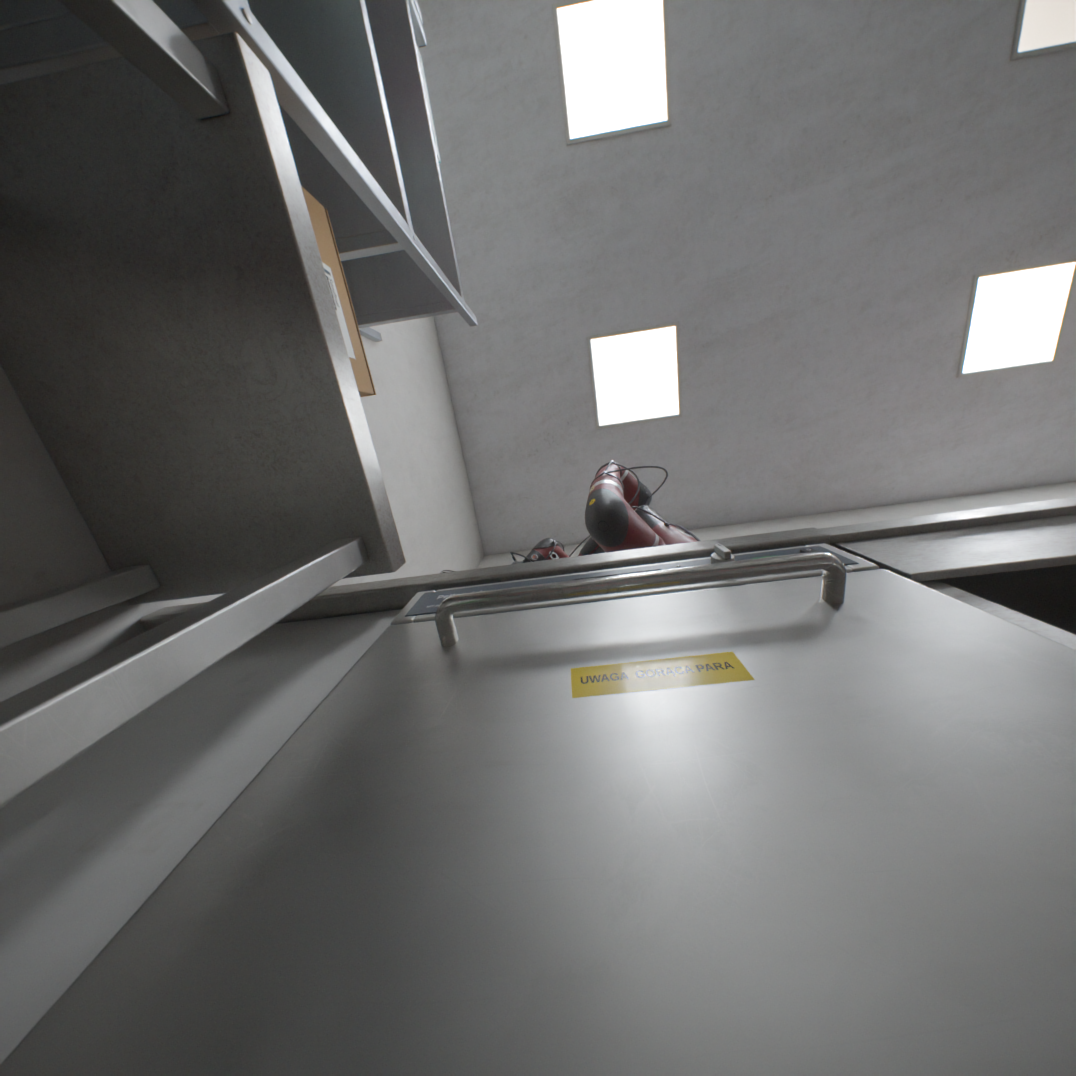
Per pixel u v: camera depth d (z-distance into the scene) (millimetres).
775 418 2041
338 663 357
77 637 421
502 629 328
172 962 131
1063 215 1743
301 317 369
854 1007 100
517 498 2207
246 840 171
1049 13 1534
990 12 1544
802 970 108
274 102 345
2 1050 133
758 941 115
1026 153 1678
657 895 130
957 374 1954
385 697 258
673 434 2078
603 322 1918
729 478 2145
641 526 756
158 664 214
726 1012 103
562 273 1857
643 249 1819
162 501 429
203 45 309
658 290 1870
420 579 475
